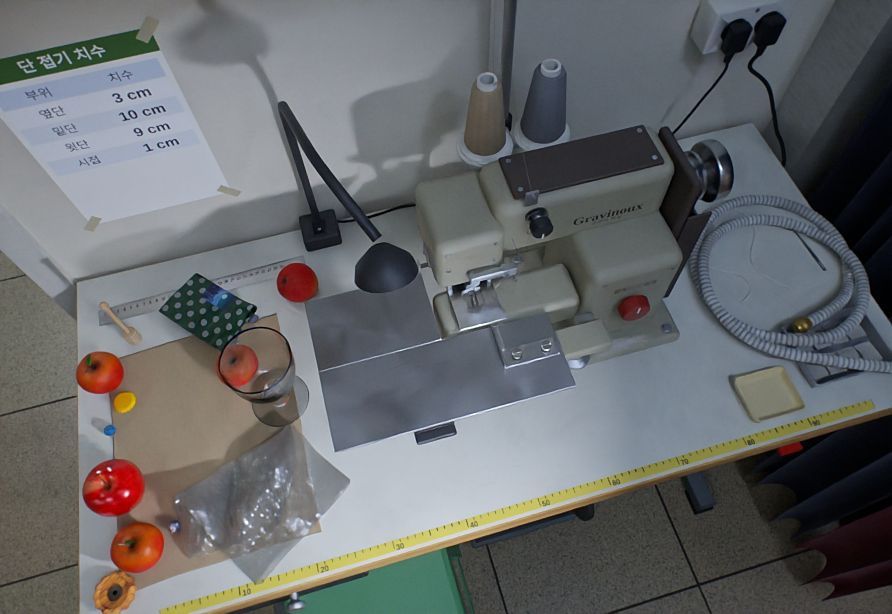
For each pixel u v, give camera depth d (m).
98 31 0.756
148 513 0.903
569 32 0.946
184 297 1.047
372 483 0.918
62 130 0.852
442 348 0.850
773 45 1.086
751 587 1.545
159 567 0.869
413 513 0.897
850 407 0.957
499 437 0.946
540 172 0.805
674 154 0.826
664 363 0.996
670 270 0.867
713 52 1.061
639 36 0.989
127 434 0.958
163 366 1.009
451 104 1.000
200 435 0.954
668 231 0.872
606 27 0.957
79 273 1.088
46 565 1.599
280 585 0.856
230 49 0.821
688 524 1.616
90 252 1.054
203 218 1.060
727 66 1.008
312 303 0.886
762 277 1.065
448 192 0.829
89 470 0.935
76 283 1.087
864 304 0.994
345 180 1.077
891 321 1.077
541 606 1.534
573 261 0.892
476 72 0.961
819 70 1.106
